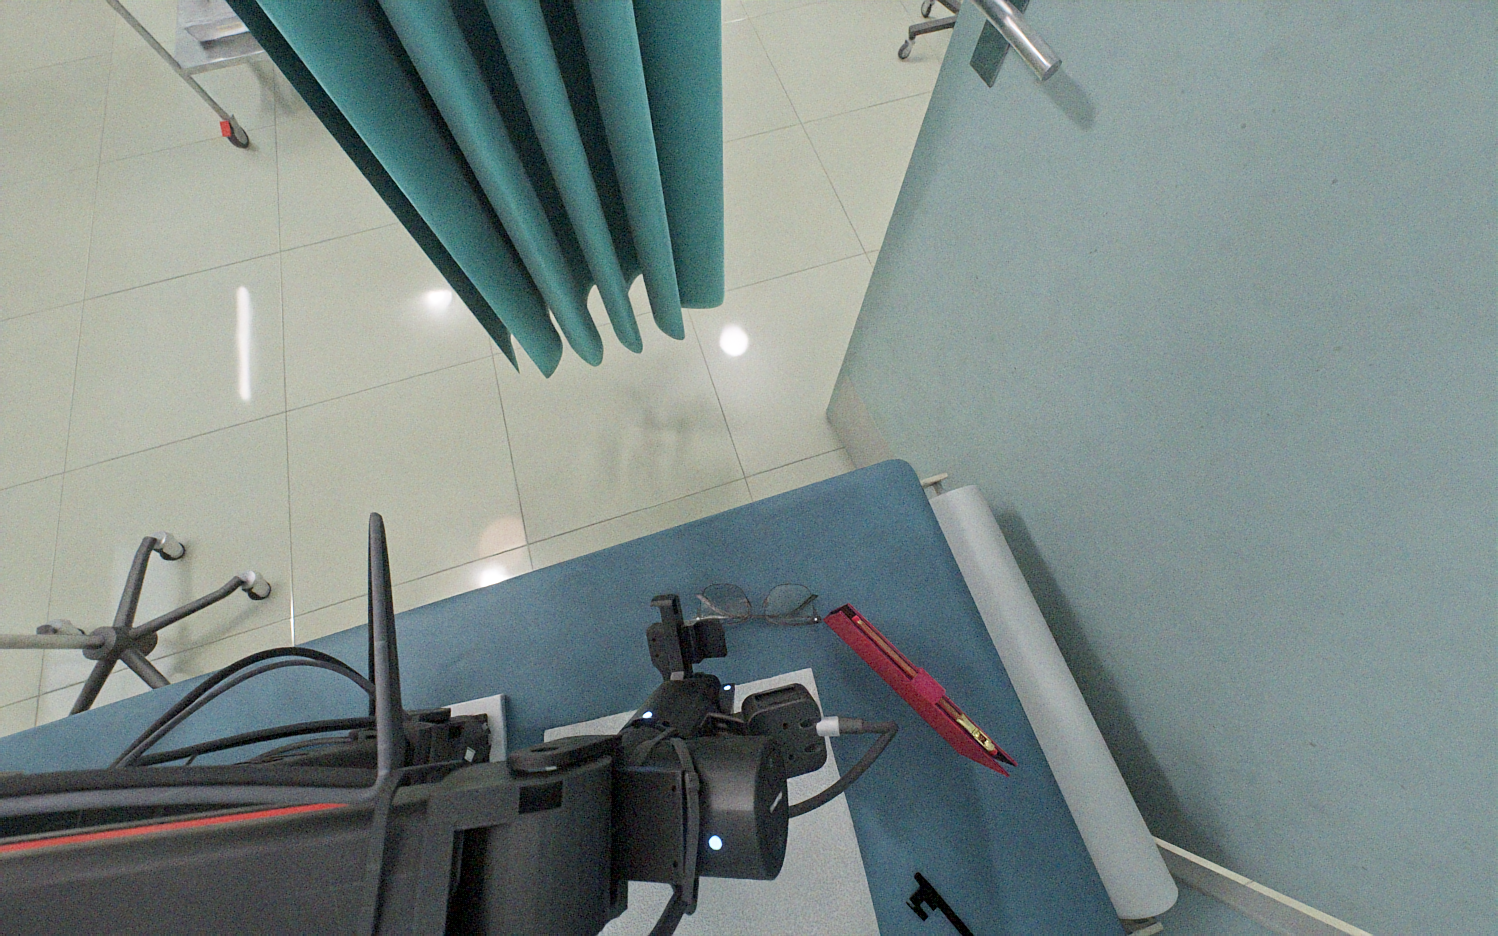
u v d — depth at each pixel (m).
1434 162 0.290
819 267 1.605
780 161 1.748
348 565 1.320
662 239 0.883
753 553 0.609
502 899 0.189
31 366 1.520
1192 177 0.401
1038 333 0.607
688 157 0.825
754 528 0.619
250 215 1.696
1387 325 0.333
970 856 0.510
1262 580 0.473
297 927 0.172
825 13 1.991
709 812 0.238
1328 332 0.361
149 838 0.172
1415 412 0.336
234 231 1.675
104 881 0.161
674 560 0.607
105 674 1.134
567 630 0.583
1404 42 0.283
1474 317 0.298
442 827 0.189
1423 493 0.348
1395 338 0.331
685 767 0.246
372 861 0.176
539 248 0.815
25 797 0.151
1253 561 0.474
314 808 0.201
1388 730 0.424
